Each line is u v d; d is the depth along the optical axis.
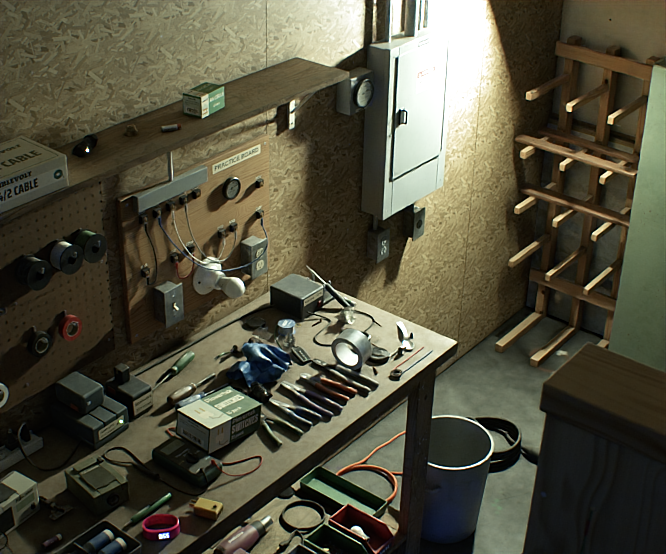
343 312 3.339
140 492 2.649
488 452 3.757
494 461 4.195
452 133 4.106
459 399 4.544
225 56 2.981
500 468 4.159
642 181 4.057
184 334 3.238
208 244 3.159
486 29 4.057
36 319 2.707
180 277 3.108
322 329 3.306
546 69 4.565
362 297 3.975
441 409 4.482
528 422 4.414
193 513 2.591
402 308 4.239
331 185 3.589
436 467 3.605
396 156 3.652
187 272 3.125
